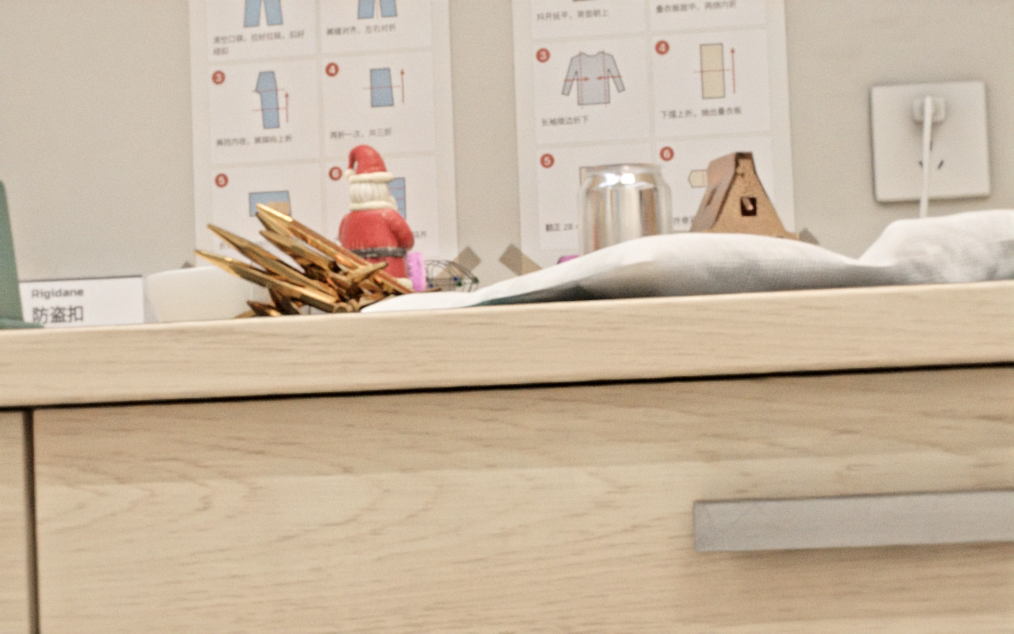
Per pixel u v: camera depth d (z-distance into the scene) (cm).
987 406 119.1
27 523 127.5
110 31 203.0
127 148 202.3
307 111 199.8
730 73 194.1
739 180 165.7
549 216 196.0
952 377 119.4
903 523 117.0
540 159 196.3
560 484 122.5
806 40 193.2
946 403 119.4
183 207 201.3
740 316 118.1
